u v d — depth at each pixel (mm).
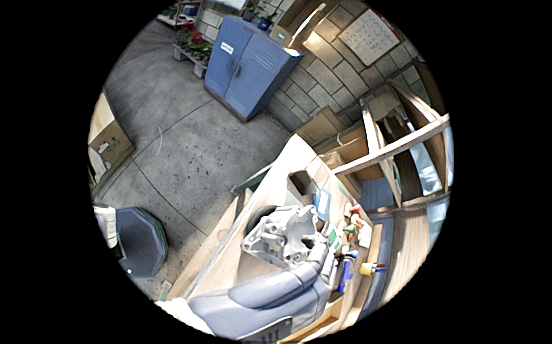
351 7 467
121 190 609
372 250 497
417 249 282
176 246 731
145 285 402
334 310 249
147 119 912
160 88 1066
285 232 186
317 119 1081
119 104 724
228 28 728
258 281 60
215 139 1259
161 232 644
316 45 920
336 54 895
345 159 868
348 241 425
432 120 221
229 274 211
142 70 952
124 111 760
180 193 917
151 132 912
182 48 1149
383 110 663
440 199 301
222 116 1393
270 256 219
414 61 403
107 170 507
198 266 599
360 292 346
